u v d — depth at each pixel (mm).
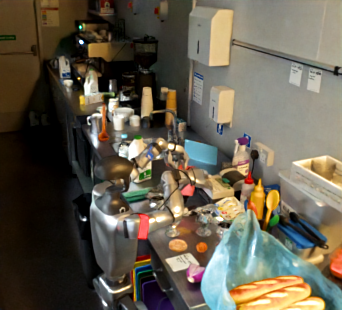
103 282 1716
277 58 2051
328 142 1793
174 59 3316
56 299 2685
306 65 1844
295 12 1894
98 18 5381
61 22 5239
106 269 1625
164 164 2501
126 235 1481
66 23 5264
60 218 3592
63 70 4543
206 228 1857
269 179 2250
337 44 1679
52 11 5152
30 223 3509
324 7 1720
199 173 1747
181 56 3177
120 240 1538
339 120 1717
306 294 1373
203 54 2507
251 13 2226
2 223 3499
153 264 1831
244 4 2279
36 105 5561
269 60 2124
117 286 1688
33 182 4212
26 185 4148
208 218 1774
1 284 2805
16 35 5165
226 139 2656
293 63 1939
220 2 2523
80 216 2553
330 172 1739
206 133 2922
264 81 2187
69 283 2829
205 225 1781
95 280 1826
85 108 3546
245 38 2310
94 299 2693
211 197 1987
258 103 2264
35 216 3613
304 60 1851
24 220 3550
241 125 2461
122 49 4142
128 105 3360
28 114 5565
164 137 2932
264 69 2174
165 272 1606
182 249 1698
